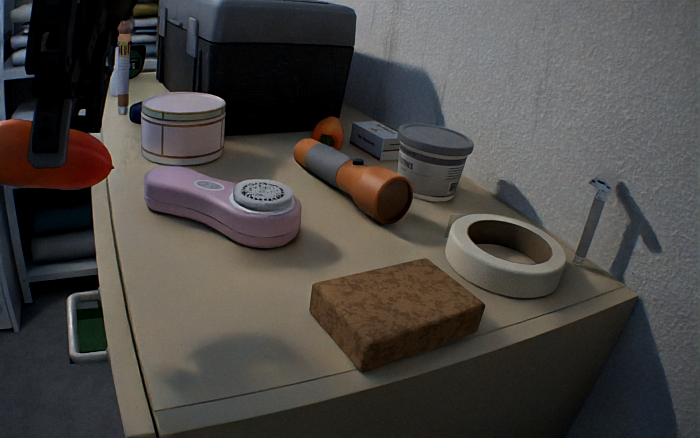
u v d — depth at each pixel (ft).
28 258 5.303
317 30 2.119
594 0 1.409
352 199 1.740
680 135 1.223
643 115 1.331
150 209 1.488
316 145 1.837
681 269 1.263
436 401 1.099
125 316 1.107
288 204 1.387
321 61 2.201
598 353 1.444
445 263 1.434
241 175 1.803
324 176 1.762
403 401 1.037
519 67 1.767
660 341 1.337
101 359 1.330
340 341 1.045
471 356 1.082
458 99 2.100
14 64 4.099
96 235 1.397
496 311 1.249
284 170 1.894
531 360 1.225
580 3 1.463
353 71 2.854
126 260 1.229
